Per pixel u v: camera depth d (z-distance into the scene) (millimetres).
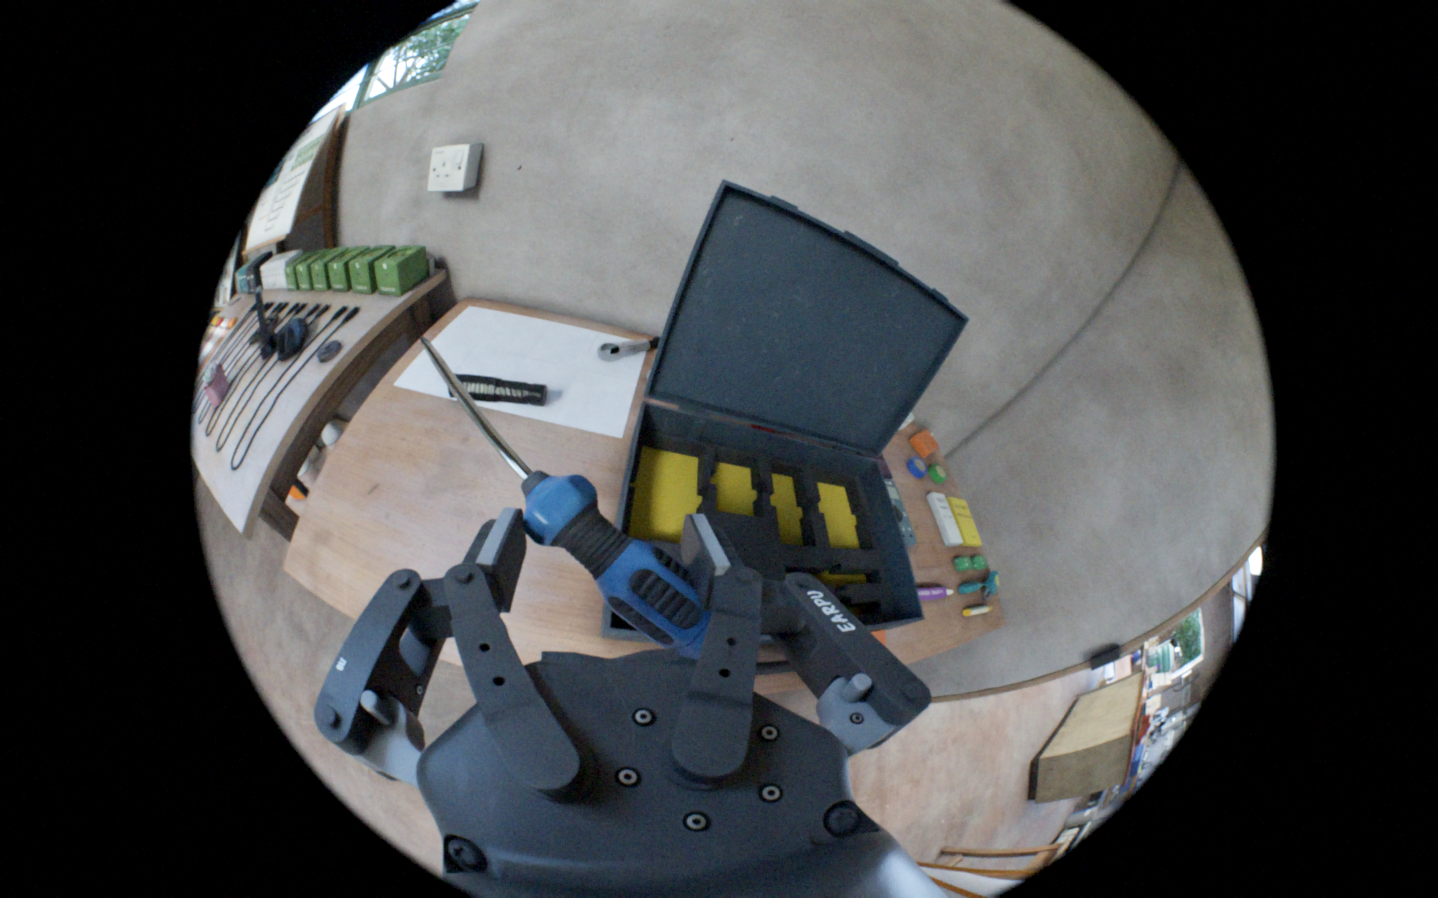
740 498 422
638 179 362
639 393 482
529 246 421
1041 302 491
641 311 555
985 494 794
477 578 64
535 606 250
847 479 496
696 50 189
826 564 371
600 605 279
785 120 293
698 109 277
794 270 311
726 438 420
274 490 112
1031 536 616
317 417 205
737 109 279
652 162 342
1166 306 228
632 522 342
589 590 284
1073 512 513
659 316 567
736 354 366
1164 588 198
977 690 569
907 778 751
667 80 231
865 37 144
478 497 286
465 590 58
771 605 89
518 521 99
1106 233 284
